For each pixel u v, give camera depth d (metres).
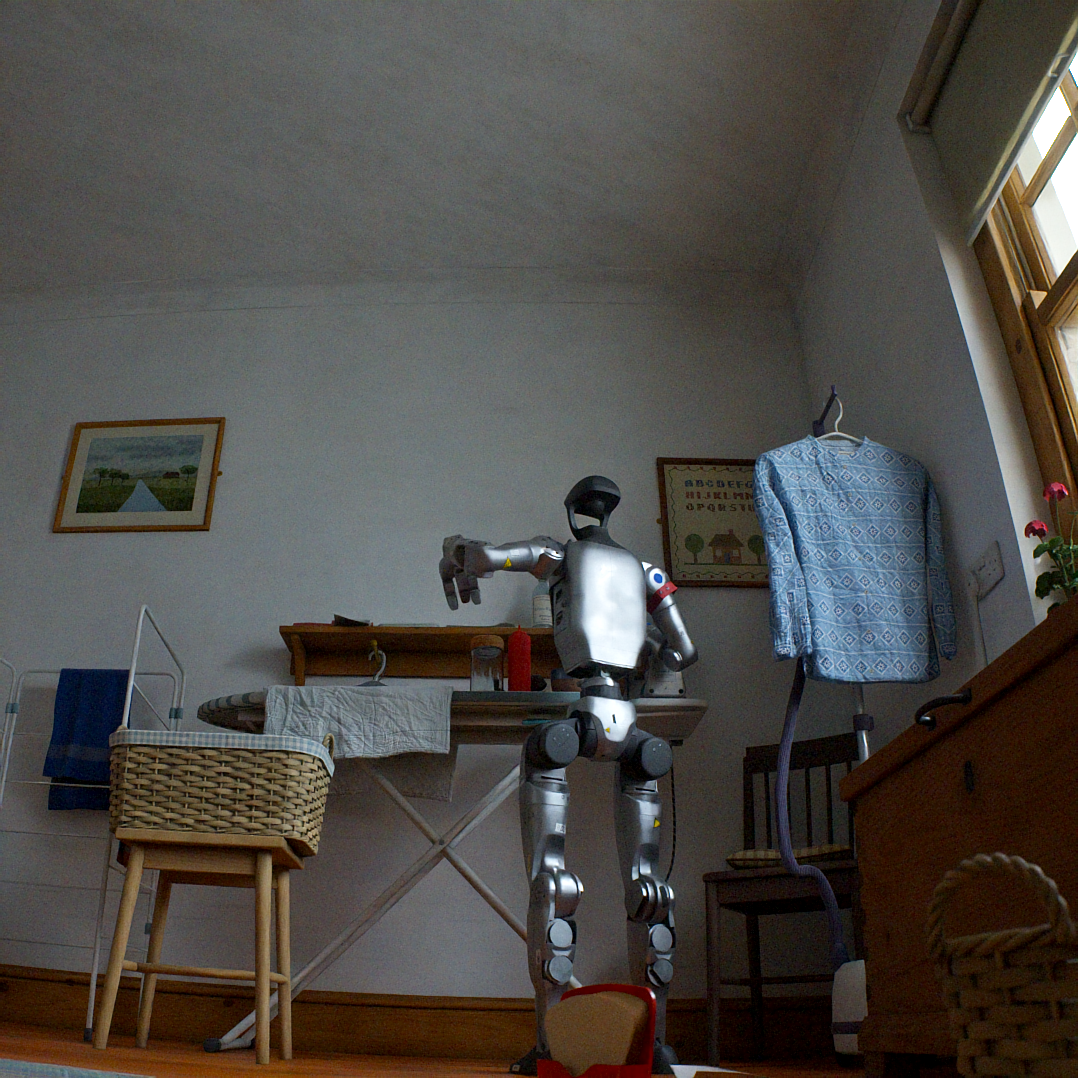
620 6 2.418
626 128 2.816
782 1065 2.048
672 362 3.336
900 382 2.462
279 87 2.725
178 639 3.064
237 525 3.205
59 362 3.537
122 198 3.149
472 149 2.934
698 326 3.390
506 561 2.063
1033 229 1.998
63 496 3.287
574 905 1.894
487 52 2.590
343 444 3.295
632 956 1.964
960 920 1.153
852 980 1.797
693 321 3.400
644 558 3.057
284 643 3.033
